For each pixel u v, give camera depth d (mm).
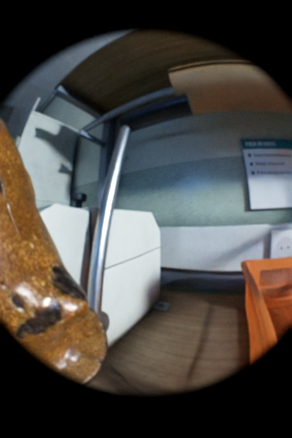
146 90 370
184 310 247
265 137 281
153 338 169
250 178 306
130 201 490
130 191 492
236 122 323
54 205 110
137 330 191
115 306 169
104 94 371
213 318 203
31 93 1062
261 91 139
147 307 248
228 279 302
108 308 157
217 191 358
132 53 211
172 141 424
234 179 335
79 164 655
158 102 131
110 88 346
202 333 167
